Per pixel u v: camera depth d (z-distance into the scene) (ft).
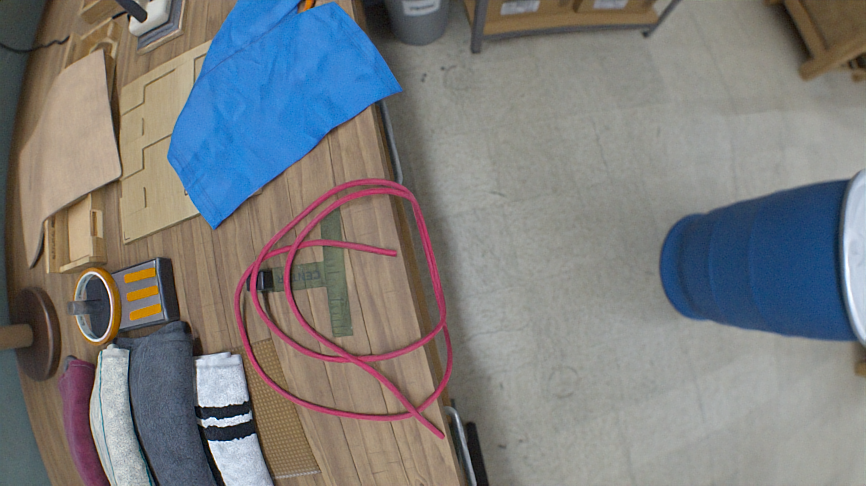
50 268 0.854
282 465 0.941
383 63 1.064
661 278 3.899
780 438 3.728
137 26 0.933
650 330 3.881
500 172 4.023
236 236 0.999
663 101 4.109
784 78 4.185
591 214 3.987
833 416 3.728
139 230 0.974
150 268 0.912
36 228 0.922
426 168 4.026
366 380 0.967
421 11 3.410
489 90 4.103
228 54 0.985
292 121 1.009
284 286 0.960
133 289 0.910
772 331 2.443
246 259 0.993
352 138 1.021
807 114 4.138
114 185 1.014
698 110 4.105
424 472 0.945
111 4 1.053
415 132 4.060
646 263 3.943
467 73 4.121
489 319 3.898
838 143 4.107
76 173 0.899
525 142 4.051
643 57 4.161
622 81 4.126
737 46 4.213
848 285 1.460
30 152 1.005
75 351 0.964
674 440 3.765
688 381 3.827
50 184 0.857
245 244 0.997
